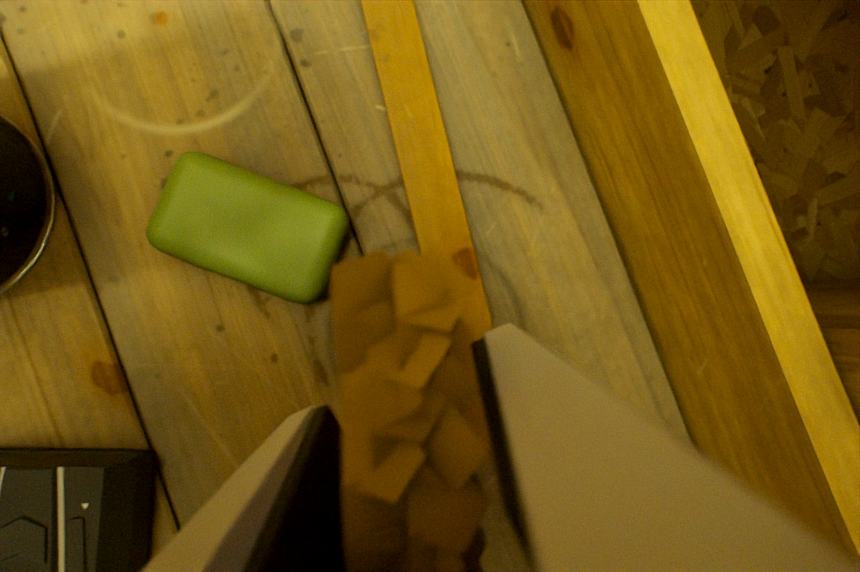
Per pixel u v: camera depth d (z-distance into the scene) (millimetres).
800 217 268
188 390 255
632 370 273
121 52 263
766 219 193
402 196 269
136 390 254
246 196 242
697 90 194
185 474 253
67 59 260
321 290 249
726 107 195
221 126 264
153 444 253
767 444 217
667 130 207
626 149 240
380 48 269
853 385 191
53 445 249
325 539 51
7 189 223
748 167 194
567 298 273
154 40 264
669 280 245
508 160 275
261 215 242
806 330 192
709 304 221
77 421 251
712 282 214
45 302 253
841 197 243
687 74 194
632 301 275
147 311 256
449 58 276
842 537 195
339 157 268
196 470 253
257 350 259
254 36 268
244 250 240
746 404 221
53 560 215
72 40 261
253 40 268
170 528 251
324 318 263
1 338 250
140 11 265
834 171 241
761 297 192
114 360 254
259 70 267
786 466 210
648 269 260
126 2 264
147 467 241
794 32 236
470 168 273
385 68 268
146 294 257
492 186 273
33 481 216
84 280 255
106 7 263
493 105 276
